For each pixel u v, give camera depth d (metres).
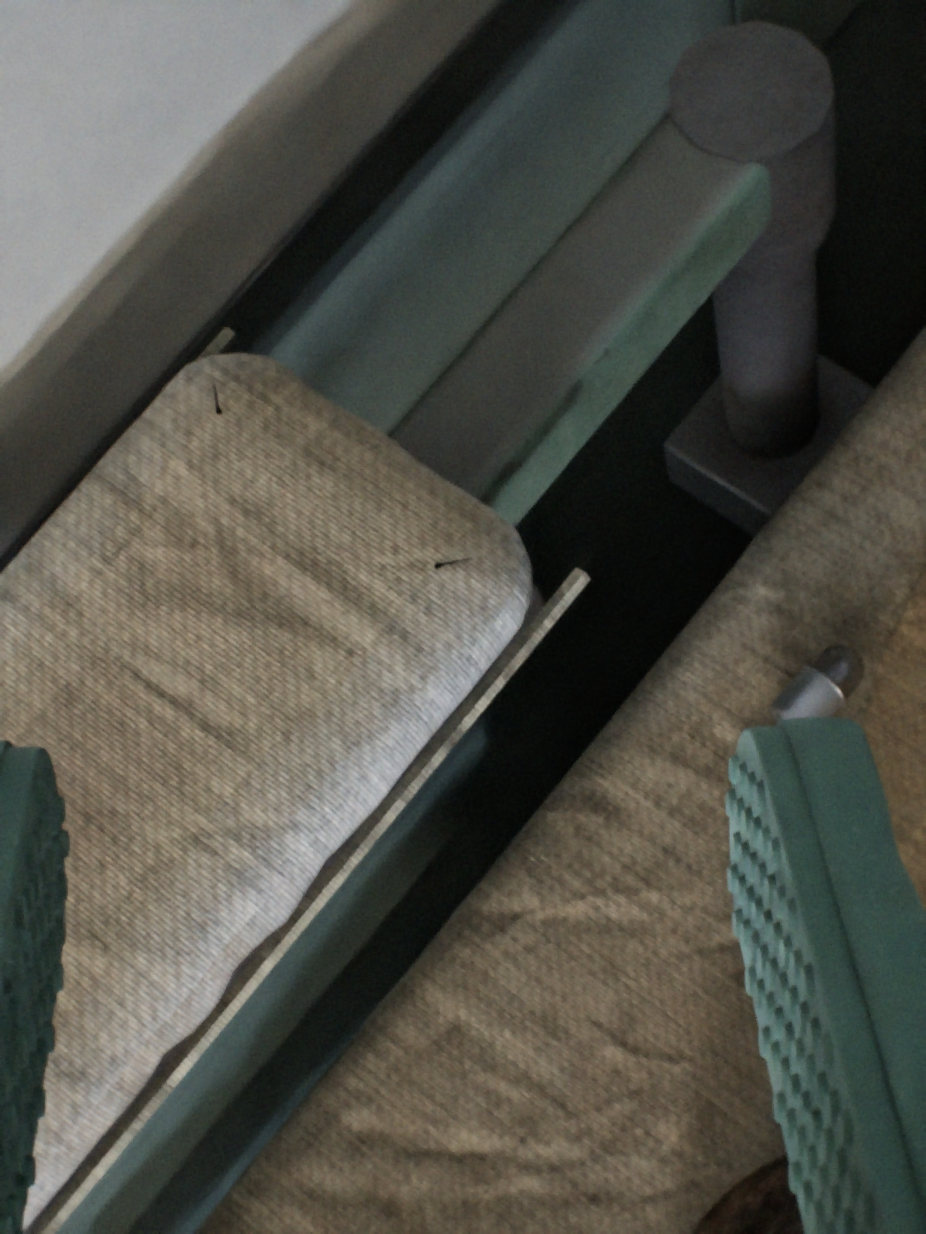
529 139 0.707
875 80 0.930
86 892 0.484
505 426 0.551
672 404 0.960
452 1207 0.617
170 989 0.475
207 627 0.502
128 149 0.538
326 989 1.042
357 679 0.492
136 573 0.509
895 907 0.185
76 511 0.519
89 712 0.499
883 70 0.931
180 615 0.504
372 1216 0.619
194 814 0.486
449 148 0.663
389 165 0.640
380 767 0.489
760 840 0.201
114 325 0.578
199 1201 1.075
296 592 0.502
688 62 0.581
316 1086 0.642
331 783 0.486
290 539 0.507
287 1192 0.625
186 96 0.545
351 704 0.490
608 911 0.641
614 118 0.748
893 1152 0.163
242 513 0.511
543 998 0.634
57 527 0.519
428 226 0.686
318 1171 0.626
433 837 1.039
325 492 0.510
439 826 1.037
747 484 0.747
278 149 0.593
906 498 0.673
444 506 0.506
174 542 0.511
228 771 0.489
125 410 0.607
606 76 0.725
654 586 1.090
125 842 0.486
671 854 0.644
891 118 0.975
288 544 0.506
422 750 0.514
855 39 0.885
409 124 0.636
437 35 0.624
